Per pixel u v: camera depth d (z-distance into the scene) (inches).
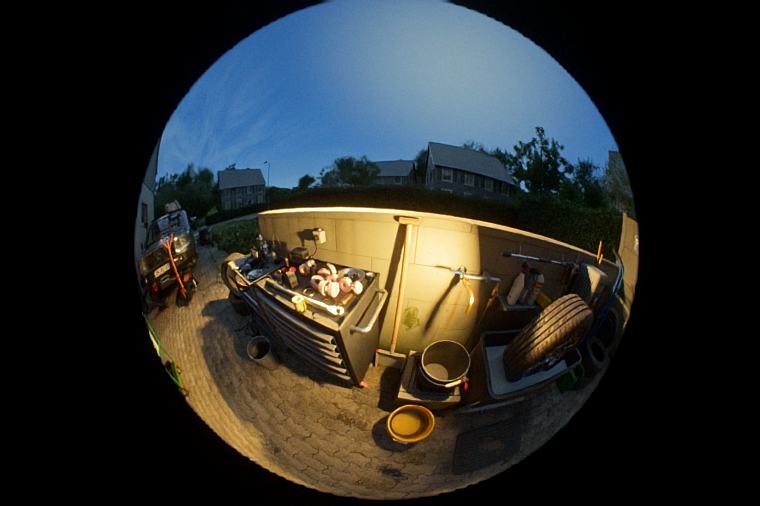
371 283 28.45
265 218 43.34
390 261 33.40
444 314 34.02
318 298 23.08
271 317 23.10
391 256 32.95
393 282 34.96
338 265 35.15
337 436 11.47
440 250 29.43
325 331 18.15
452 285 30.99
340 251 36.48
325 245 37.36
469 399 14.24
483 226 24.77
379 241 32.62
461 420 14.93
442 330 35.96
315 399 22.14
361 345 25.87
